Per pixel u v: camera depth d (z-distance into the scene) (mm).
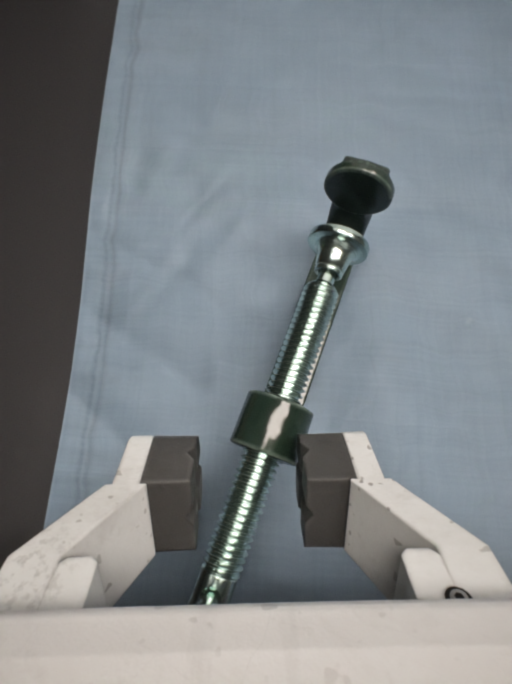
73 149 192
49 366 166
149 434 157
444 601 55
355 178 123
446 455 154
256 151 190
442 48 205
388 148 190
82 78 203
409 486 150
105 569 79
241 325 168
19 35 210
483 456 154
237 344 166
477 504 150
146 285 173
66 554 70
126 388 162
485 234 178
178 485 86
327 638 50
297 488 104
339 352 164
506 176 185
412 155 189
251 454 107
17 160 191
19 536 149
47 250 179
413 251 176
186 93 199
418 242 177
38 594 64
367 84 200
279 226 180
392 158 189
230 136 193
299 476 102
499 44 205
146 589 144
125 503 81
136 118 196
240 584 144
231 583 100
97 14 214
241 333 168
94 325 169
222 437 157
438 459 153
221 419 159
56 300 173
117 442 157
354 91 199
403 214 181
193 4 214
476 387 161
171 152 191
